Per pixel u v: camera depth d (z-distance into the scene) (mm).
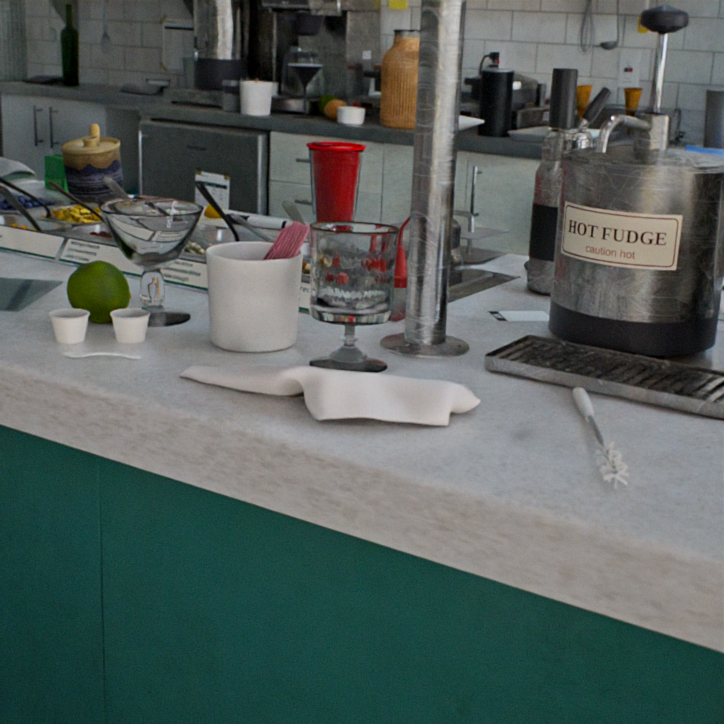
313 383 1109
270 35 4329
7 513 1471
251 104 3982
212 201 1840
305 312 1492
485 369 1291
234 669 1308
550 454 1047
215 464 1104
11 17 5301
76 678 1466
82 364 1250
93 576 1406
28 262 1723
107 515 1369
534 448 1060
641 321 1316
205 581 1303
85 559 1408
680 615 876
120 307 1394
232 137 3994
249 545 1255
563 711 1083
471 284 1684
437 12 1245
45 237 1753
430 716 1170
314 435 1070
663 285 1304
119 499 1352
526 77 3769
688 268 1304
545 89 3917
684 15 1299
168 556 1327
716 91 3311
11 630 1519
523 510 933
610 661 1044
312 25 4040
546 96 4073
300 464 1047
